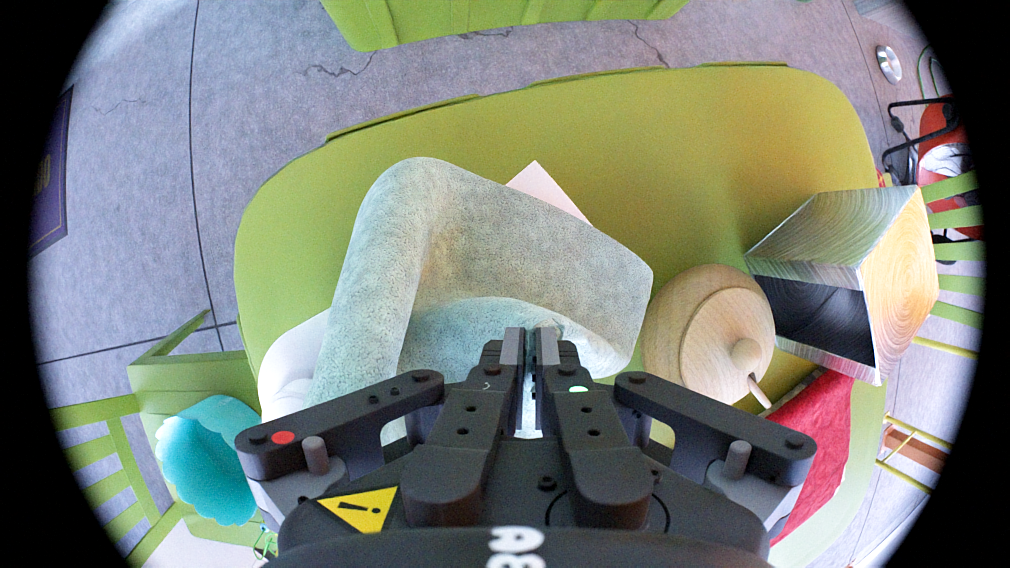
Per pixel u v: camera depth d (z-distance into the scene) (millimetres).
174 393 558
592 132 331
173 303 956
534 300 246
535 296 247
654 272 344
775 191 352
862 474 409
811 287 360
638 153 335
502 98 322
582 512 58
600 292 255
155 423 556
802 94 351
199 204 949
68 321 895
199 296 966
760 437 77
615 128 332
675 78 334
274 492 71
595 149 331
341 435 88
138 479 491
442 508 56
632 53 1040
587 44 1026
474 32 995
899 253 214
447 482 60
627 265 258
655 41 1044
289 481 76
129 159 902
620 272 257
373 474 73
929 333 1287
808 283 359
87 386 920
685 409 93
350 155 313
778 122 348
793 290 357
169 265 948
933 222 583
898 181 1143
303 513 59
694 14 1050
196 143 933
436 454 68
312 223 314
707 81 337
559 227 250
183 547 734
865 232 232
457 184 242
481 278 244
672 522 58
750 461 75
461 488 59
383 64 978
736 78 340
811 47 1103
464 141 322
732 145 344
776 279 354
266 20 927
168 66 894
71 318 897
